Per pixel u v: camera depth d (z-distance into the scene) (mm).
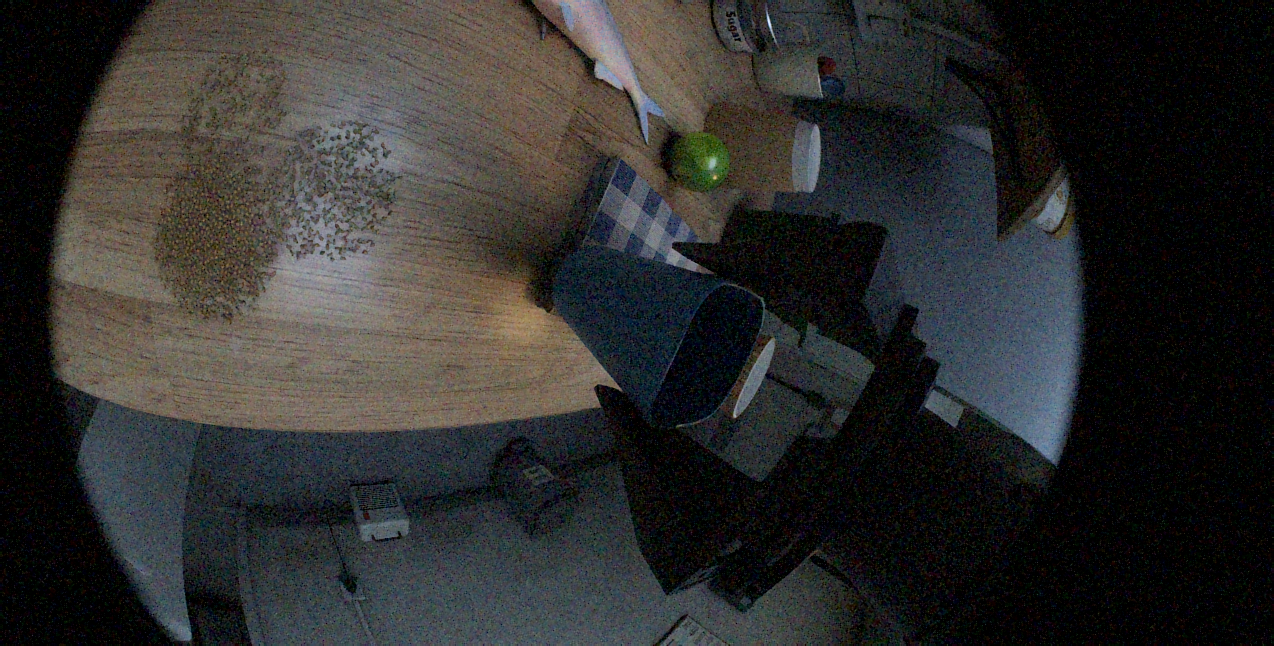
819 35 267
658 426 114
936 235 274
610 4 168
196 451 556
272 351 123
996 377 154
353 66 103
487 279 196
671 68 226
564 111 185
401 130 132
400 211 148
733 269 96
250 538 615
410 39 113
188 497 495
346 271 140
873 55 224
